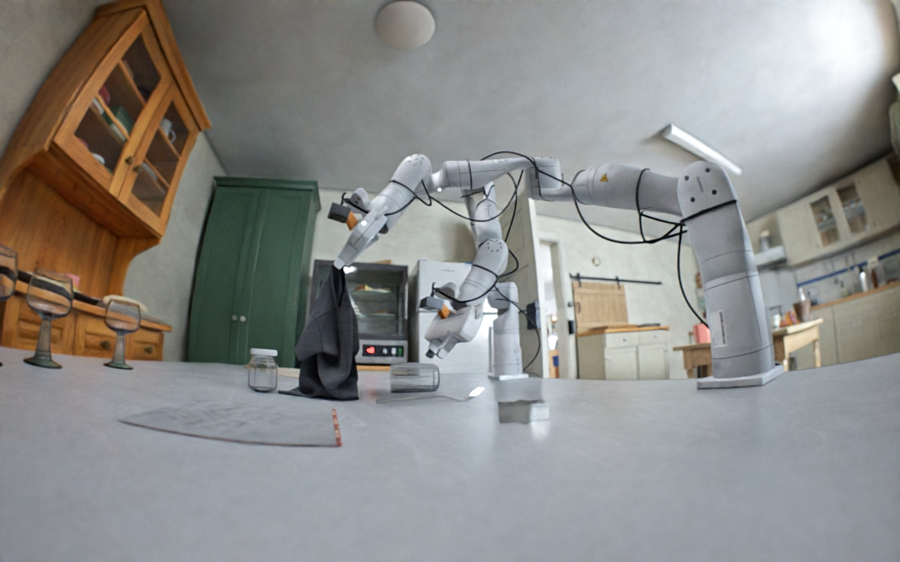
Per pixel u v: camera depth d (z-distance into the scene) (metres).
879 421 0.052
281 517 0.097
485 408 0.422
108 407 0.172
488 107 1.802
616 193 0.532
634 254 3.597
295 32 1.180
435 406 0.452
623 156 2.196
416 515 0.114
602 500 0.112
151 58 0.719
